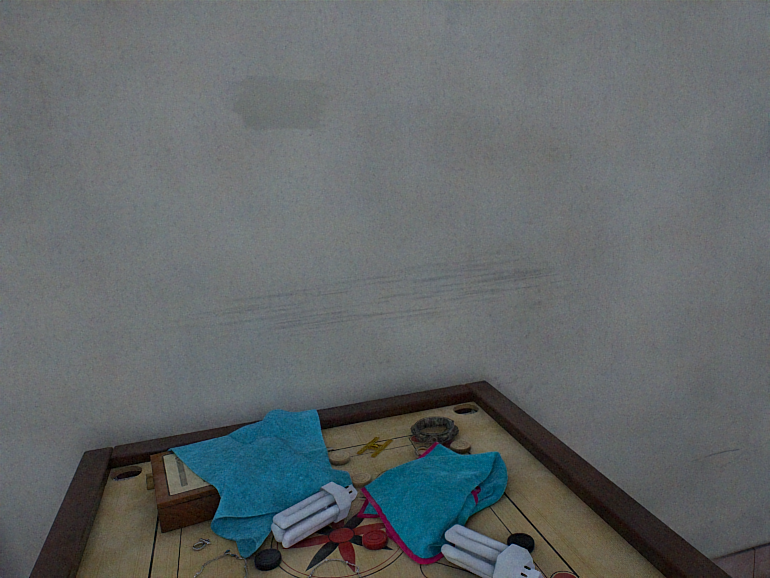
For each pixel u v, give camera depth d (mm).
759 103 1273
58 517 810
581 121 1171
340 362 1128
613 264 1249
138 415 1047
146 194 987
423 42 1062
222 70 984
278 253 1061
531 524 756
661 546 670
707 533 1456
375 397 1160
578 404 1288
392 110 1069
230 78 989
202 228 1020
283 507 814
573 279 1230
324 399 1133
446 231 1138
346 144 1059
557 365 1257
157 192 991
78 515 812
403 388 1172
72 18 915
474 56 1091
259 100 1007
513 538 719
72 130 942
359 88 1047
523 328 1219
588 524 748
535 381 1249
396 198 1100
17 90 913
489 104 1115
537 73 1129
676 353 1333
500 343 1211
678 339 1328
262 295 1067
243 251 1045
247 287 1058
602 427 1316
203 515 809
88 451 994
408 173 1098
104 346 1012
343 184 1070
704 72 1224
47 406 1005
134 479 934
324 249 1082
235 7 972
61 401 1009
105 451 990
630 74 1181
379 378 1155
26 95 917
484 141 1126
